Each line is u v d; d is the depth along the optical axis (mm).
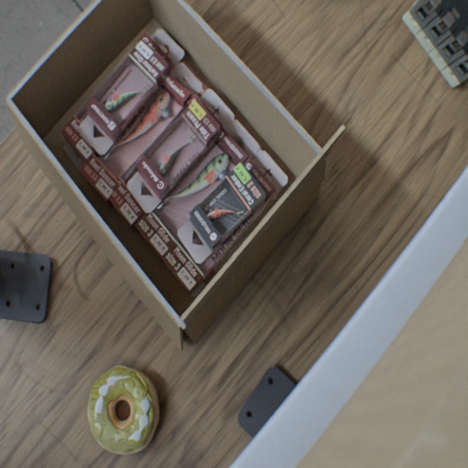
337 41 840
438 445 78
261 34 847
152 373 765
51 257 800
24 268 788
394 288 202
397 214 790
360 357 198
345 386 197
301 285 778
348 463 112
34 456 751
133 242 794
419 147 806
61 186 741
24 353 777
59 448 752
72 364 772
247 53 842
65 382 768
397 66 830
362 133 813
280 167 805
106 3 747
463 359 86
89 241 801
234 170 742
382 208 793
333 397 196
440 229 205
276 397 743
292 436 195
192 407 755
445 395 81
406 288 202
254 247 676
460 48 758
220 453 743
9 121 1764
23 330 783
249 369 761
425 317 162
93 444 751
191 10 726
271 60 839
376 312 201
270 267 785
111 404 735
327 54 837
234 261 579
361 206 794
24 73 1792
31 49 1806
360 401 164
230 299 767
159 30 826
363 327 200
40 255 790
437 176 798
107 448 728
